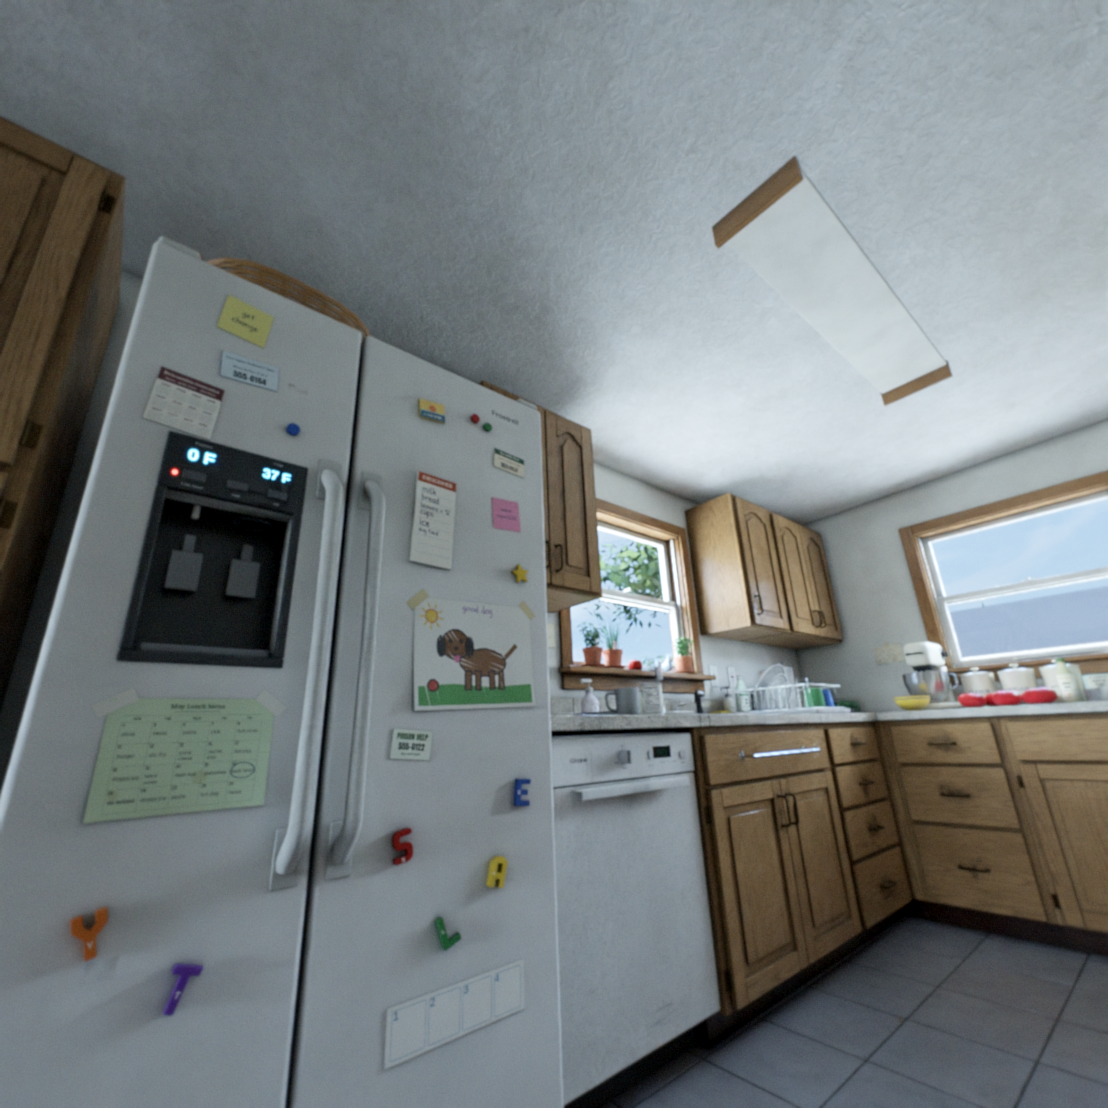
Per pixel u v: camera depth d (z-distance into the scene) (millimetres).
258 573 912
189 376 860
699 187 1393
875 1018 1610
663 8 1049
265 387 935
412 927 852
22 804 617
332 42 1072
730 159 1330
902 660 3087
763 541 2995
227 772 750
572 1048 1155
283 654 836
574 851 1296
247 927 718
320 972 757
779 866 1787
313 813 809
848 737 2360
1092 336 2019
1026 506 2775
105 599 716
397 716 930
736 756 1782
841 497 3292
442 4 1026
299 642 859
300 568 891
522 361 1984
